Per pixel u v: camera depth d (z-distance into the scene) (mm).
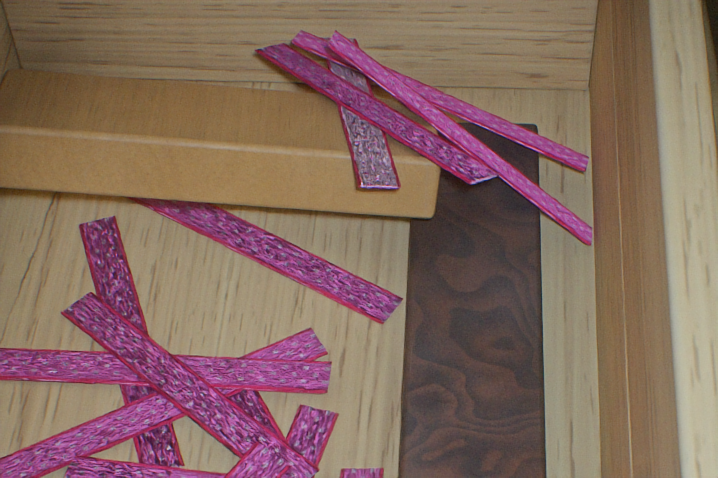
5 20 473
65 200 459
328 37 467
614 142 388
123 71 489
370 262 443
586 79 482
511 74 482
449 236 432
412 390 399
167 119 410
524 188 436
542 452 387
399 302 432
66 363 418
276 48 452
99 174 406
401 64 480
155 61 485
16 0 466
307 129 415
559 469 397
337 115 424
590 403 410
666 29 312
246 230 450
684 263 272
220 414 403
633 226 334
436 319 414
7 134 397
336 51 415
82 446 401
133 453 402
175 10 466
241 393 412
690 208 280
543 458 386
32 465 397
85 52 483
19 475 395
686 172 286
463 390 399
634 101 341
